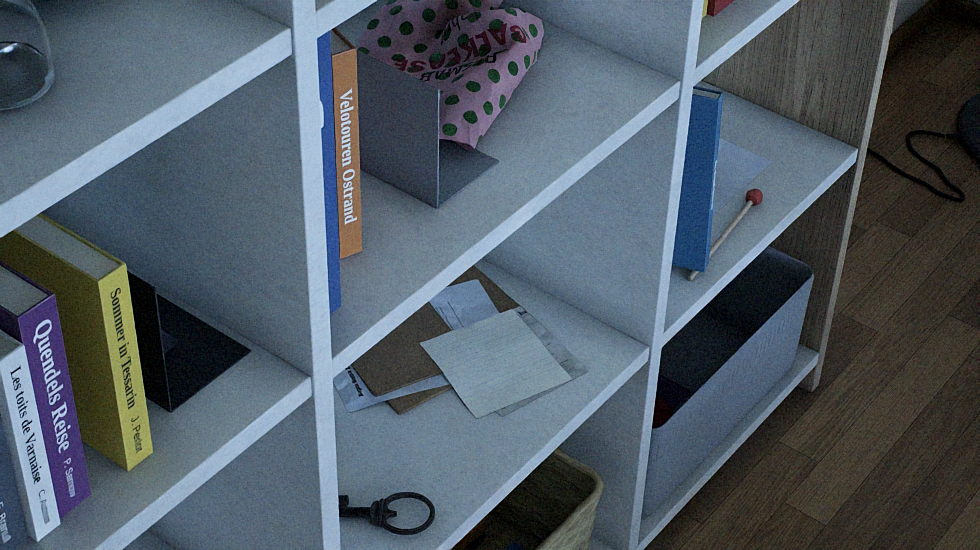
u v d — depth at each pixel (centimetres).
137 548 173.6
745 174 221.9
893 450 247.0
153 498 131.0
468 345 195.6
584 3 176.8
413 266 151.7
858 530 235.7
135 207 144.8
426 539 175.4
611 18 175.6
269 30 119.3
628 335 198.9
